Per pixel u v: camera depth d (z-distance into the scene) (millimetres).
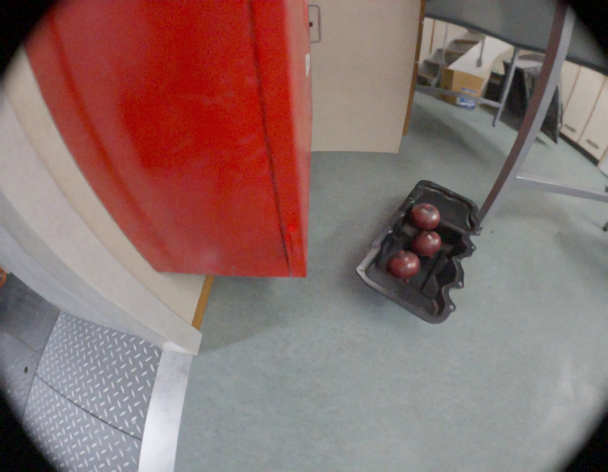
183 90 118
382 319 429
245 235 228
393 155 914
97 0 55
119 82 105
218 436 276
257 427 293
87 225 167
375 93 740
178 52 98
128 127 133
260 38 98
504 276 468
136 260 258
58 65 78
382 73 678
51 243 122
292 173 172
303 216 235
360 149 930
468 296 444
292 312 450
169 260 270
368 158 892
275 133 146
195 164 164
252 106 131
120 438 234
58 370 294
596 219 607
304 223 251
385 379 345
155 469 210
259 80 124
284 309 455
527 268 475
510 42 865
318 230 611
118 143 142
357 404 318
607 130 907
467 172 831
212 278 499
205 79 115
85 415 244
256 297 476
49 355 312
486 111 1821
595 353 251
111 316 249
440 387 319
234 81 118
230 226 218
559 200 708
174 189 182
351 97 759
